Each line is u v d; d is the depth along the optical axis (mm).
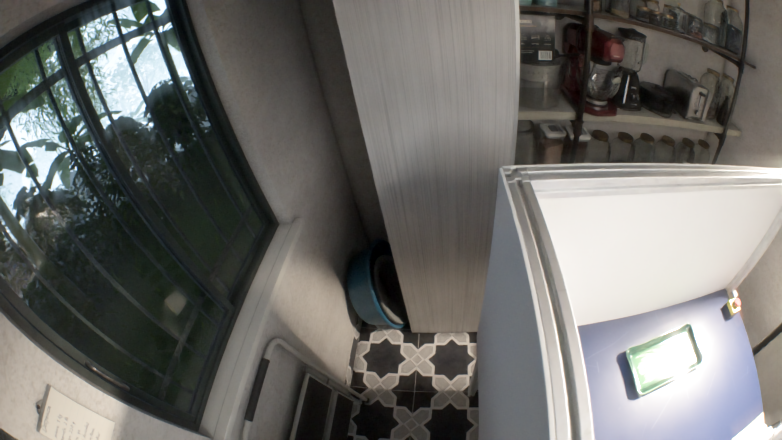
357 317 1822
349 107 1492
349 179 1819
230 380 665
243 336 772
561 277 310
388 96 794
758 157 688
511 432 323
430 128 848
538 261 334
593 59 912
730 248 542
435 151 899
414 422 1361
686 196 453
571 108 1081
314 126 1343
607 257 610
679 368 590
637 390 600
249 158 927
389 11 631
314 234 1317
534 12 872
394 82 764
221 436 535
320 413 1024
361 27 665
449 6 605
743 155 823
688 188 396
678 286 691
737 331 543
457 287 1381
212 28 629
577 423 190
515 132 816
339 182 1659
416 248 1215
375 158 941
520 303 353
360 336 1823
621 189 428
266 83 935
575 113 1055
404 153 917
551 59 933
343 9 634
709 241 534
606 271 648
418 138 875
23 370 123
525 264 335
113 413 285
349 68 747
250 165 947
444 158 912
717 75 761
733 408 341
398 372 1606
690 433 399
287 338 1009
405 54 706
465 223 1090
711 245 544
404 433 1319
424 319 1640
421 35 666
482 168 919
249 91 842
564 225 553
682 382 553
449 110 801
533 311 292
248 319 817
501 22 612
